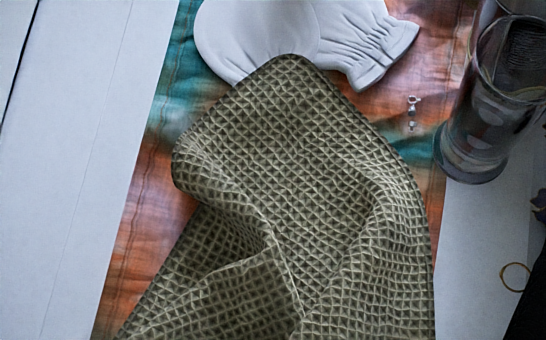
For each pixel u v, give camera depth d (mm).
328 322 786
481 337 821
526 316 810
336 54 890
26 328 817
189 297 810
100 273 831
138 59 893
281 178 856
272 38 892
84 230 843
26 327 818
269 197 851
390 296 818
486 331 822
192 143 848
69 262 834
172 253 834
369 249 811
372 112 880
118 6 911
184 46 897
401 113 880
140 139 869
